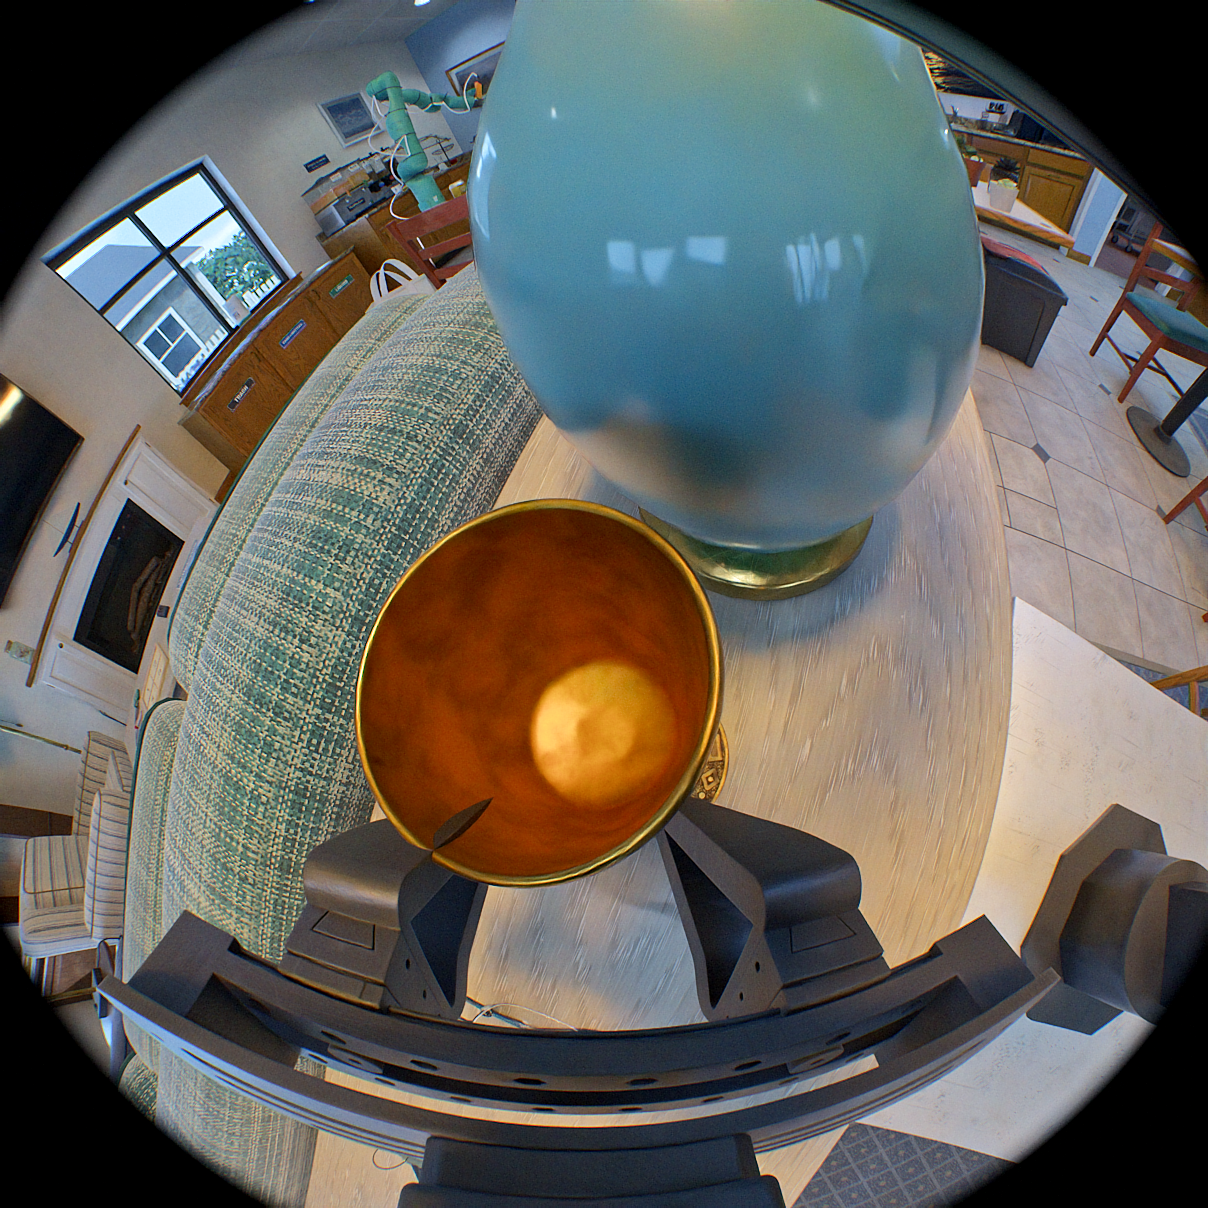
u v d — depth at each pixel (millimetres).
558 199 59
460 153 2652
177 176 745
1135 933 79
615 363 89
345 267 2025
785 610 217
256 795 186
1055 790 208
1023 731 242
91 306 736
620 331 81
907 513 217
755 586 207
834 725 189
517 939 183
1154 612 596
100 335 843
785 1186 70
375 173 1847
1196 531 553
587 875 65
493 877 68
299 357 2055
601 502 271
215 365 1774
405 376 274
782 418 88
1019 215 443
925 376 74
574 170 52
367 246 2145
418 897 64
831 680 197
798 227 51
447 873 78
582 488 280
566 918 184
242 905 160
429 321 302
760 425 91
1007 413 1026
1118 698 202
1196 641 478
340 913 54
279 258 1832
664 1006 153
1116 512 753
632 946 171
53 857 557
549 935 181
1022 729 243
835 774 180
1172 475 653
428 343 287
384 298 2027
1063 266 1311
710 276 63
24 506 704
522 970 175
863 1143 345
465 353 285
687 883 101
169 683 940
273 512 245
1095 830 166
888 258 51
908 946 132
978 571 192
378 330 343
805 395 81
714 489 119
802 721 194
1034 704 245
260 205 1356
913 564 206
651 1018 151
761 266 59
